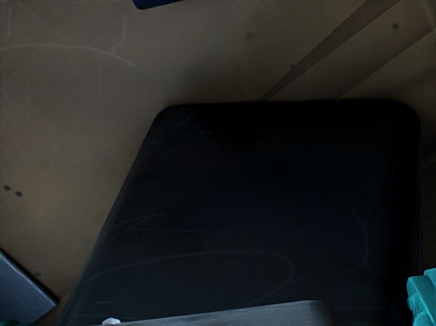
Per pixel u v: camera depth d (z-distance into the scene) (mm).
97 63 274
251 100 271
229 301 195
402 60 258
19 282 312
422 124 266
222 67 268
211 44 265
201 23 263
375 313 187
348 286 195
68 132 286
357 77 263
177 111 268
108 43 270
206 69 269
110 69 274
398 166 233
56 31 271
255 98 271
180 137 255
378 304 189
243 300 195
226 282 201
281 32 260
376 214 215
